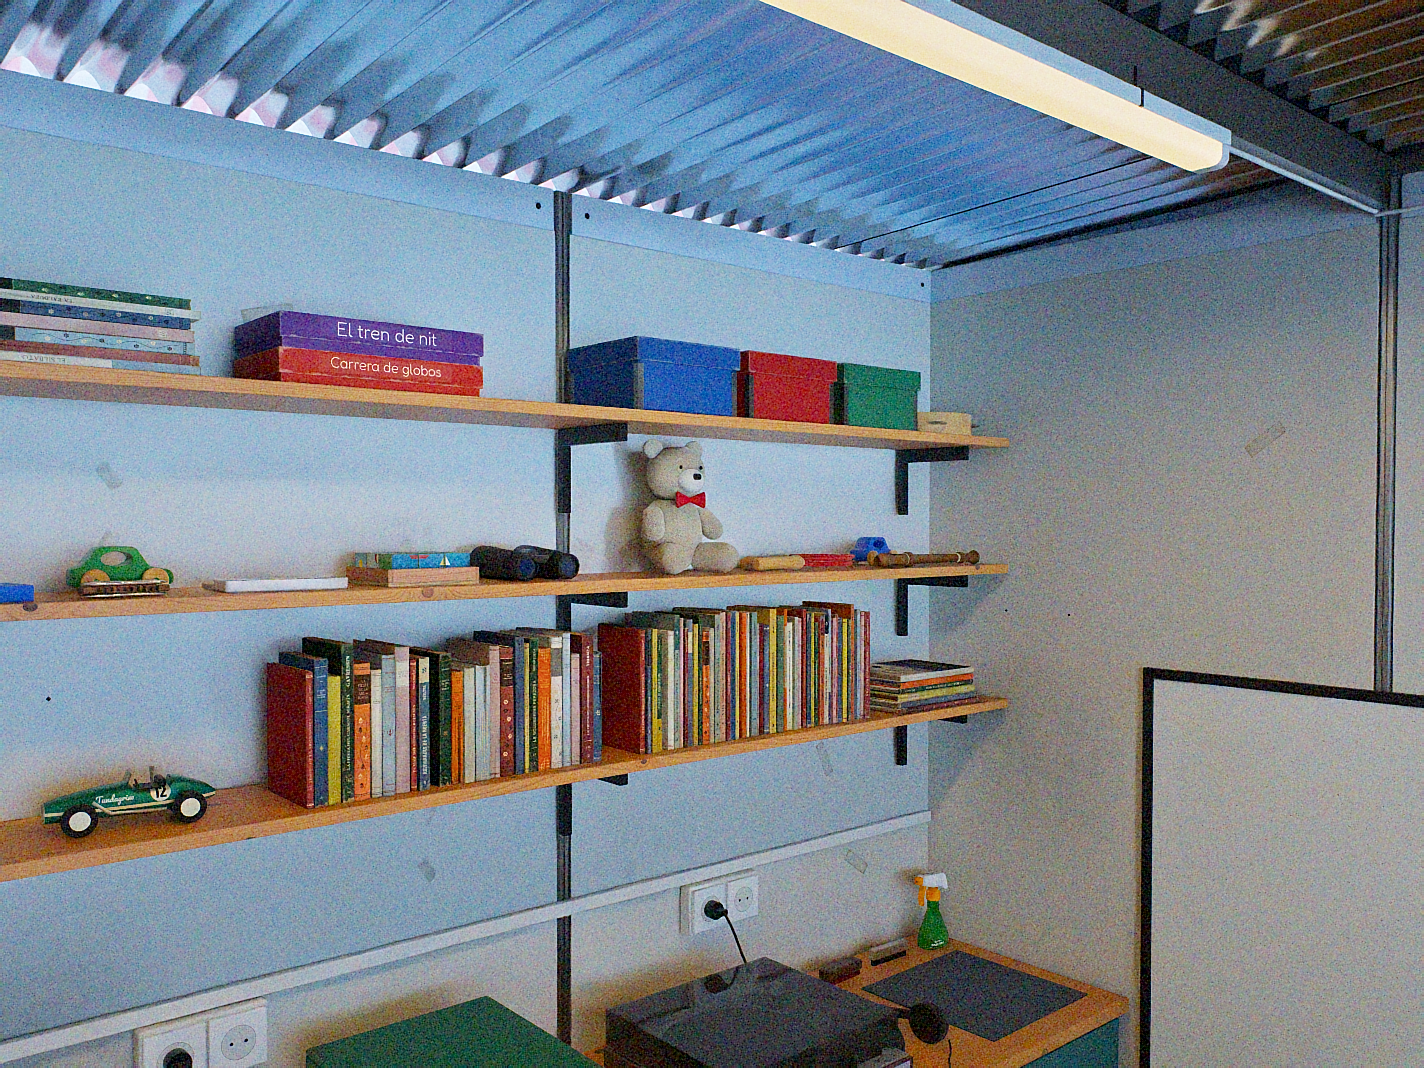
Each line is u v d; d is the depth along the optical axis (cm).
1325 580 210.6
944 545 275.7
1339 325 208.2
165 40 147.2
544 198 207.4
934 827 279.1
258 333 162.1
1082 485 247.7
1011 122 184.7
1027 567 258.3
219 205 171.5
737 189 213.3
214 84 169.3
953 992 240.8
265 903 177.7
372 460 187.6
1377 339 203.5
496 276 201.7
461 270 197.3
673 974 230.1
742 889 236.0
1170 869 232.8
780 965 249.3
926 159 199.0
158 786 152.5
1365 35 158.4
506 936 205.3
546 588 181.2
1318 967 211.5
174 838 146.2
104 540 162.3
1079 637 248.7
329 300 182.5
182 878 169.8
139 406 164.9
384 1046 170.0
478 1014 181.0
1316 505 211.6
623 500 220.2
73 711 160.1
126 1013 163.6
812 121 185.2
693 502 212.3
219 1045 169.5
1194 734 228.7
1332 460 209.4
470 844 200.3
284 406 167.5
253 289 174.9
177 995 169.6
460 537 198.1
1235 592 223.1
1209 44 159.5
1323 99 177.9
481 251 199.7
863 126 187.3
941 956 260.7
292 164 178.2
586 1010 216.7
